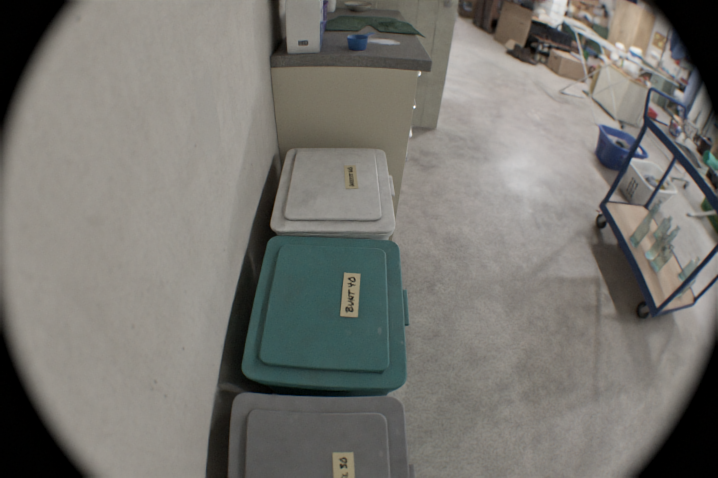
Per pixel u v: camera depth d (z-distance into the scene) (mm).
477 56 3827
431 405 1056
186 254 491
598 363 1122
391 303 706
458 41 4317
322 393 662
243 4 603
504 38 4518
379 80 971
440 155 2085
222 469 525
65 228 214
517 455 894
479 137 2288
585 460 825
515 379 1112
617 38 5013
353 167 1004
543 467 843
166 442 347
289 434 496
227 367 655
